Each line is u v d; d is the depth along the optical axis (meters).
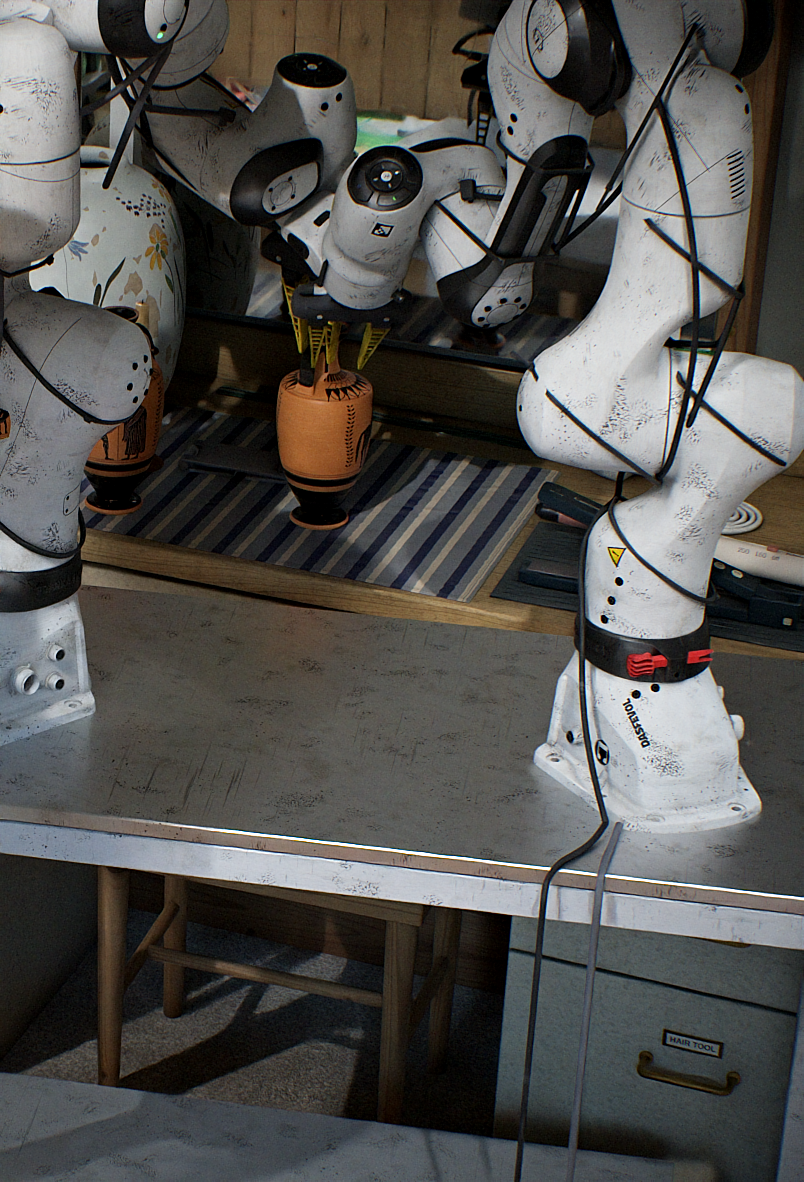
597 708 2.844
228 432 3.692
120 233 3.548
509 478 3.589
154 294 3.590
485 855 2.754
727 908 2.720
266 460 3.592
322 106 3.099
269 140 3.087
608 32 2.640
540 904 2.717
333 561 3.373
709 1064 3.388
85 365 2.799
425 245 3.058
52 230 2.783
